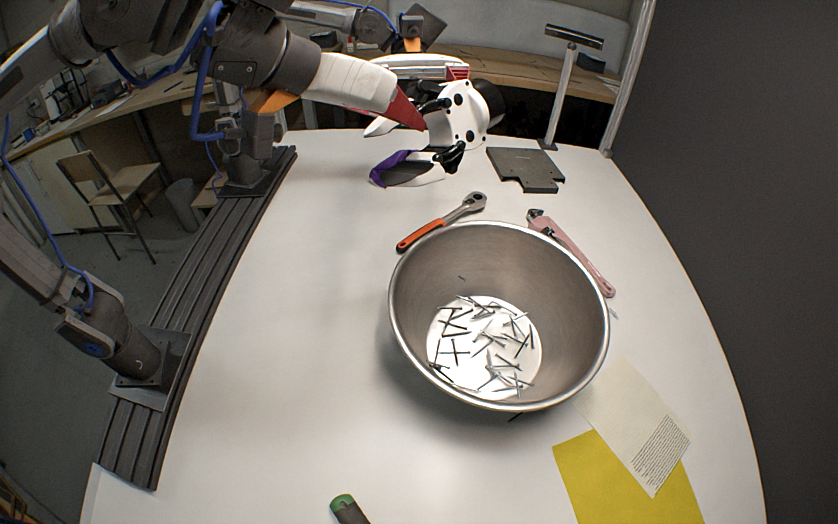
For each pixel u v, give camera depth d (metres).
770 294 0.357
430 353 0.490
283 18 0.441
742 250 0.433
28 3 0.669
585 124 1.729
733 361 0.433
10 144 1.192
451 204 0.736
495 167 0.839
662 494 0.316
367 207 0.724
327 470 0.369
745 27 0.301
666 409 0.406
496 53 1.320
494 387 0.452
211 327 0.506
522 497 0.345
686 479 0.322
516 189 0.788
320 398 0.437
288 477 0.358
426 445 0.397
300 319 0.526
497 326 0.523
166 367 0.401
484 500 0.346
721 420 0.375
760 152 0.361
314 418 0.417
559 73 1.154
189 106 1.125
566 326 0.452
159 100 1.054
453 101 0.331
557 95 0.834
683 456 0.349
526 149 0.902
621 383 0.446
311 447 0.389
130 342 0.338
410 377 0.464
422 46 0.486
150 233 1.772
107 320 0.300
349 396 0.442
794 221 0.298
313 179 0.802
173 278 0.525
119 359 0.327
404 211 0.716
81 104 1.287
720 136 0.465
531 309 0.524
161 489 0.315
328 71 0.202
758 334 0.377
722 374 0.434
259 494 0.338
